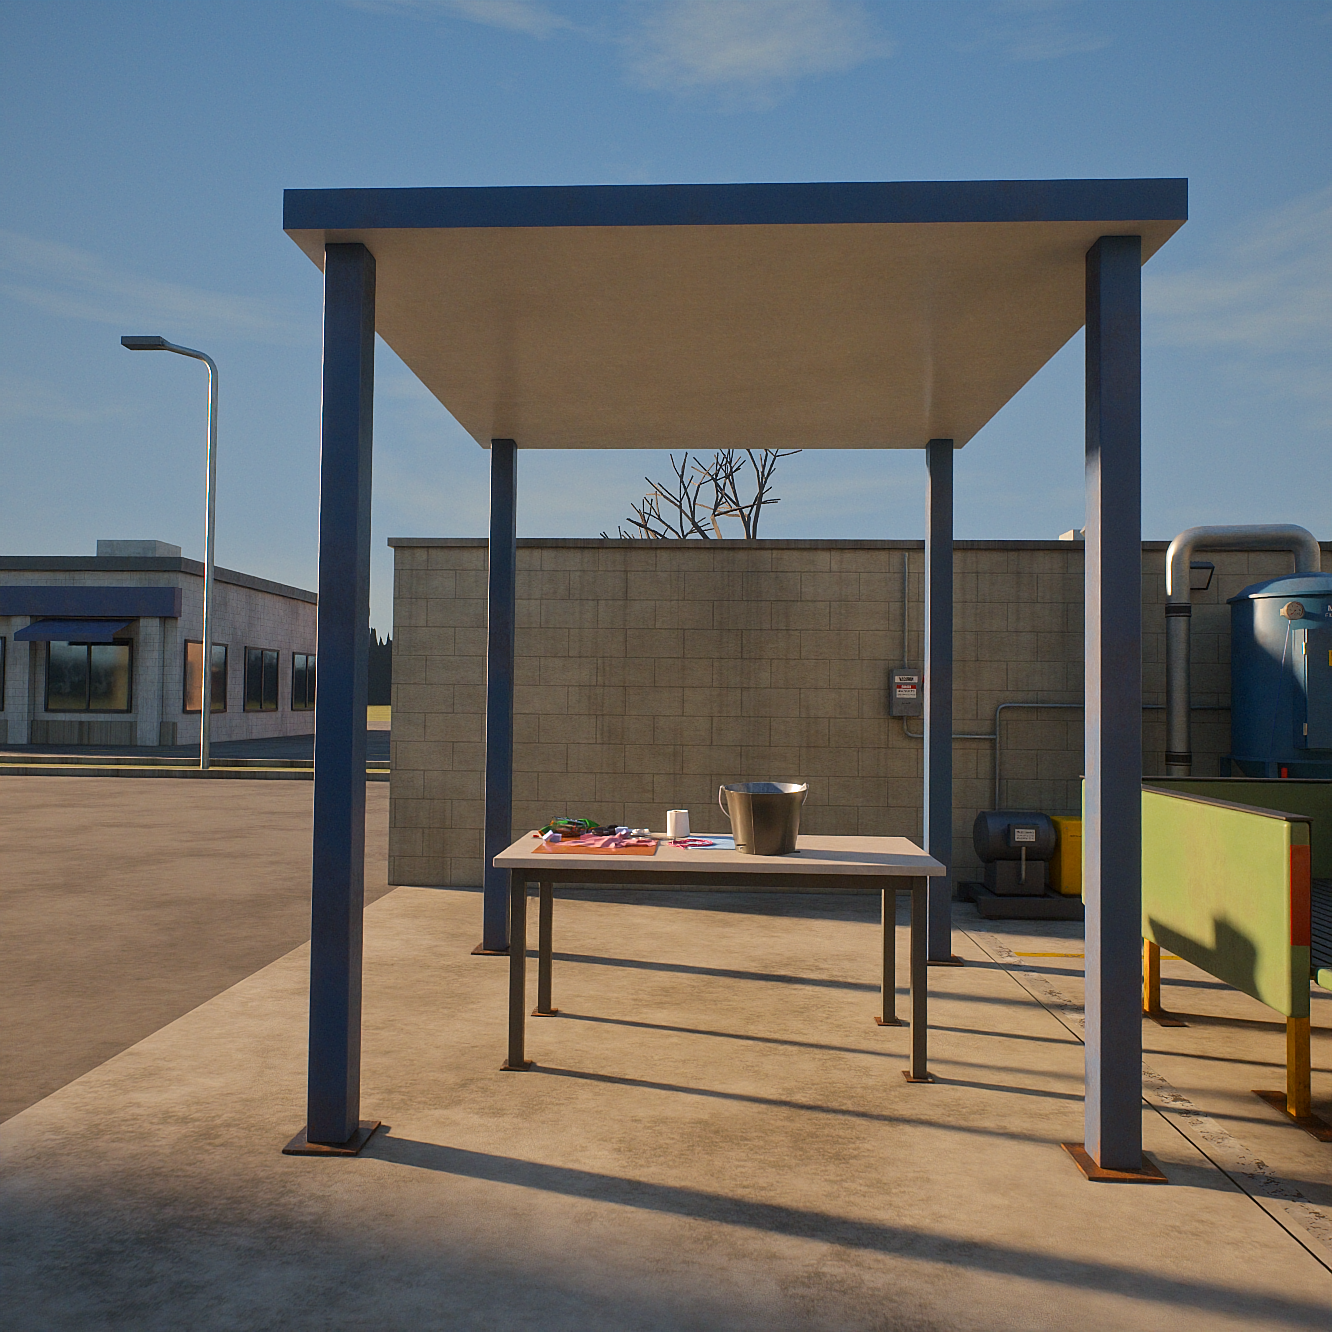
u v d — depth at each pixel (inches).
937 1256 95.85
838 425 197.35
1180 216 112.22
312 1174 110.79
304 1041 153.33
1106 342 115.74
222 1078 138.17
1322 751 233.86
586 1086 136.85
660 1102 131.71
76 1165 112.24
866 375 166.94
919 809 274.89
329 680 118.95
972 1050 152.84
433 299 137.16
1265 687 242.15
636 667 279.57
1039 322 142.86
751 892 276.43
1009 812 256.32
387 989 181.05
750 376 168.16
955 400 180.15
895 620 276.56
